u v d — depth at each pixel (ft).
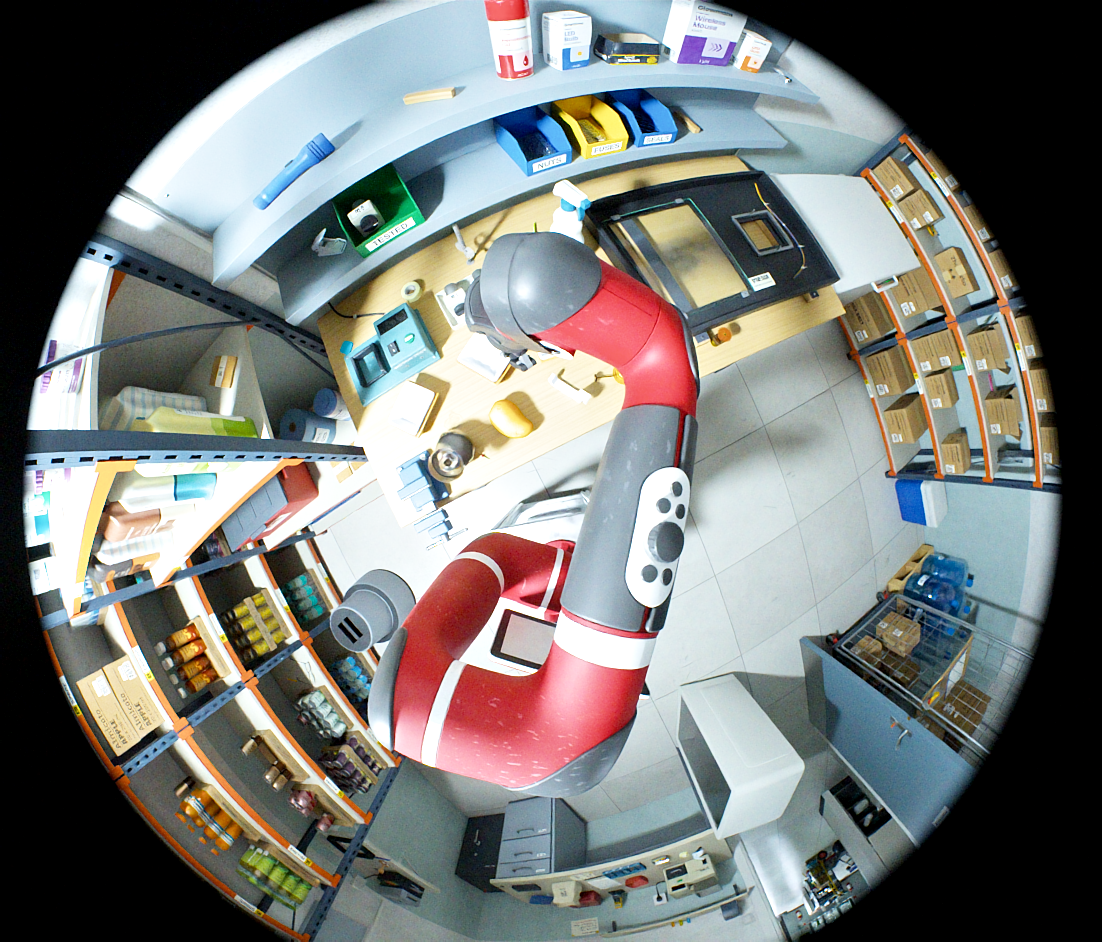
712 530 5.455
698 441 5.334
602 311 0.762
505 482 5.517
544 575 1.906
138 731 1.094
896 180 1.616
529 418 2.498
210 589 3.948
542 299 0.711
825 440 5.209
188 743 1.616
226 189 0.810
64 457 0.345
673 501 0.761
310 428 3.352
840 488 5.272
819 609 5.506
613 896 3.549
